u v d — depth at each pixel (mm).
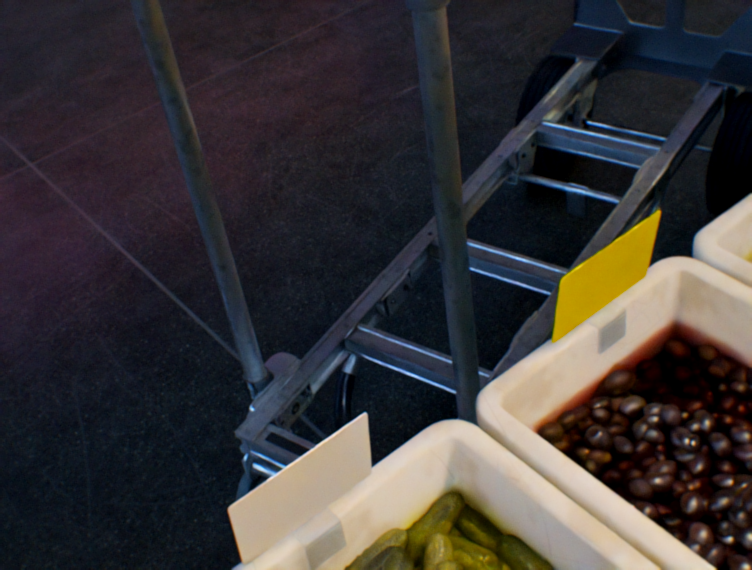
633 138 2364
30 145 2706
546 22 2837
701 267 709
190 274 2203
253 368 1513
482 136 2453
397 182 2357
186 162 1272
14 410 1960
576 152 1935
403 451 621
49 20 3287
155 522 1713
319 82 2754
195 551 1658
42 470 1835
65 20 3270
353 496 601
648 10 2811
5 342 2115
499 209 2230
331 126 2578
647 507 614
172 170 2523
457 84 2650
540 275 1643
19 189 2551
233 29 3062
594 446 656
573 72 2090
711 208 2033
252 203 2371
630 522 563
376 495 606
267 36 2998
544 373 664
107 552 1680
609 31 2181
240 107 2710
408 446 624
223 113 2698
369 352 1586
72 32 3196
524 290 2023
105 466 1822
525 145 1928
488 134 2456
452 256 1095
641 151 1859
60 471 1827
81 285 2225
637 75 2567
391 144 2480
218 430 1851
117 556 1671
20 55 3122
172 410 1904
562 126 1954
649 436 653
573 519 569
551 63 2174
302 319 2046
